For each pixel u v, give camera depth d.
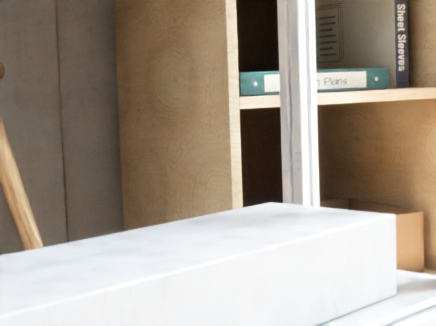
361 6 1.619
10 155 1.287
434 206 1.565
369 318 0.978
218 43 1.353
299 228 0.990
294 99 1.283
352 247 0.996
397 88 1.549
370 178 1.730
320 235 0.952
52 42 1.730
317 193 1.313
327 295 0.965
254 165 1.907
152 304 0.777
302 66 1.276
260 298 0.883
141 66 1.639
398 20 1.540
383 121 1.680
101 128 1.788
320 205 1.727
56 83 1.739
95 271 0.807
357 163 1.765
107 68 1.786
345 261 0.987
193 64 1.438
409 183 1.623
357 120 1.754
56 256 0.881
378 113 1.692
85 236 1.788
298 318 0.930
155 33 1.569
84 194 1.781
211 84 1.385
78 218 1.779
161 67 1.556
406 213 1.595
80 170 1.774
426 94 1.509
